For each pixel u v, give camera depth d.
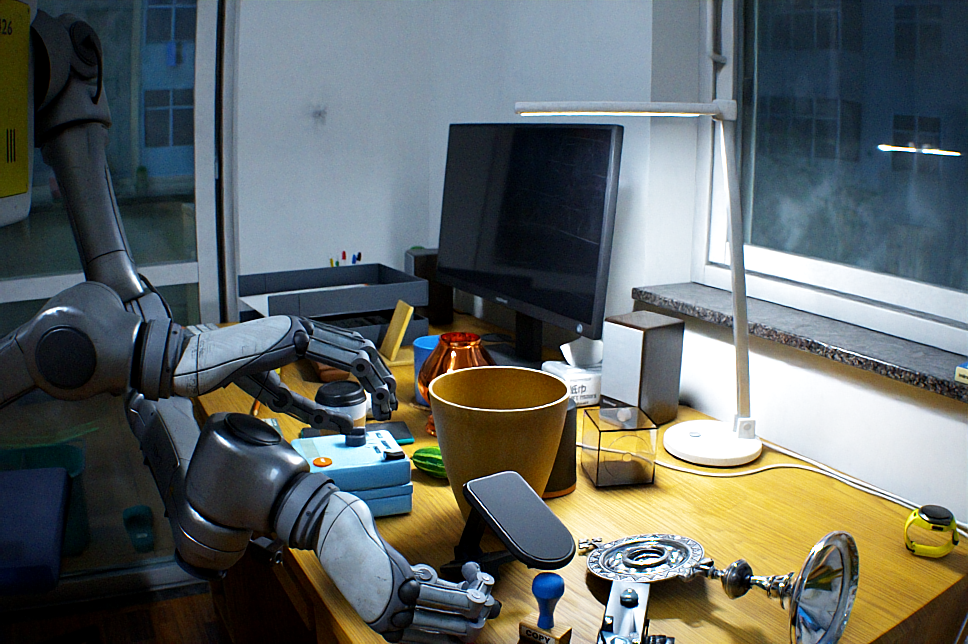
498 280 1.440
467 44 1.804
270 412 1.208
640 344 1.130
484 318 1.870
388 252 2.036
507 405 0.925
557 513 0.908
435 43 1.943
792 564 0.781
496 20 1.682
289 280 1.699
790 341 1.060
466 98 1.834
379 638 0.659
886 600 0.697
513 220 1.393
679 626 0.681
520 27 1.604
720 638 0.659
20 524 1.281
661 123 1.315
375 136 1.947
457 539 0.843
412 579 0.565
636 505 0.928
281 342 0.590
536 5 1.544
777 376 1.124
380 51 1.900
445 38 1.894
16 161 0.733
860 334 1.059
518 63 1.627
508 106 1.680
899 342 1.018
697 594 0.734
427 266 1.751
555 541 0.673
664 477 1.007
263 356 0.585
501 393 0.924
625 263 1.405
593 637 0.668
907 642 0.688
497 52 1.694
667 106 0.961
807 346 1.034
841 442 1.029
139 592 1.924
